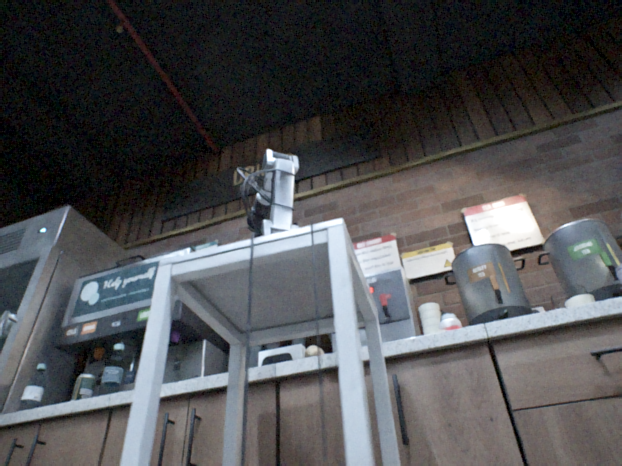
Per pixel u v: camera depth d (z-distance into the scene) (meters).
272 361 1.450
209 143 3.182
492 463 0.969
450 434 1.030
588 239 1.530
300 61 2.768
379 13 2.548
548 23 2.644
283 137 3.104
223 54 2.703
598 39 2.579
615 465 0.893
